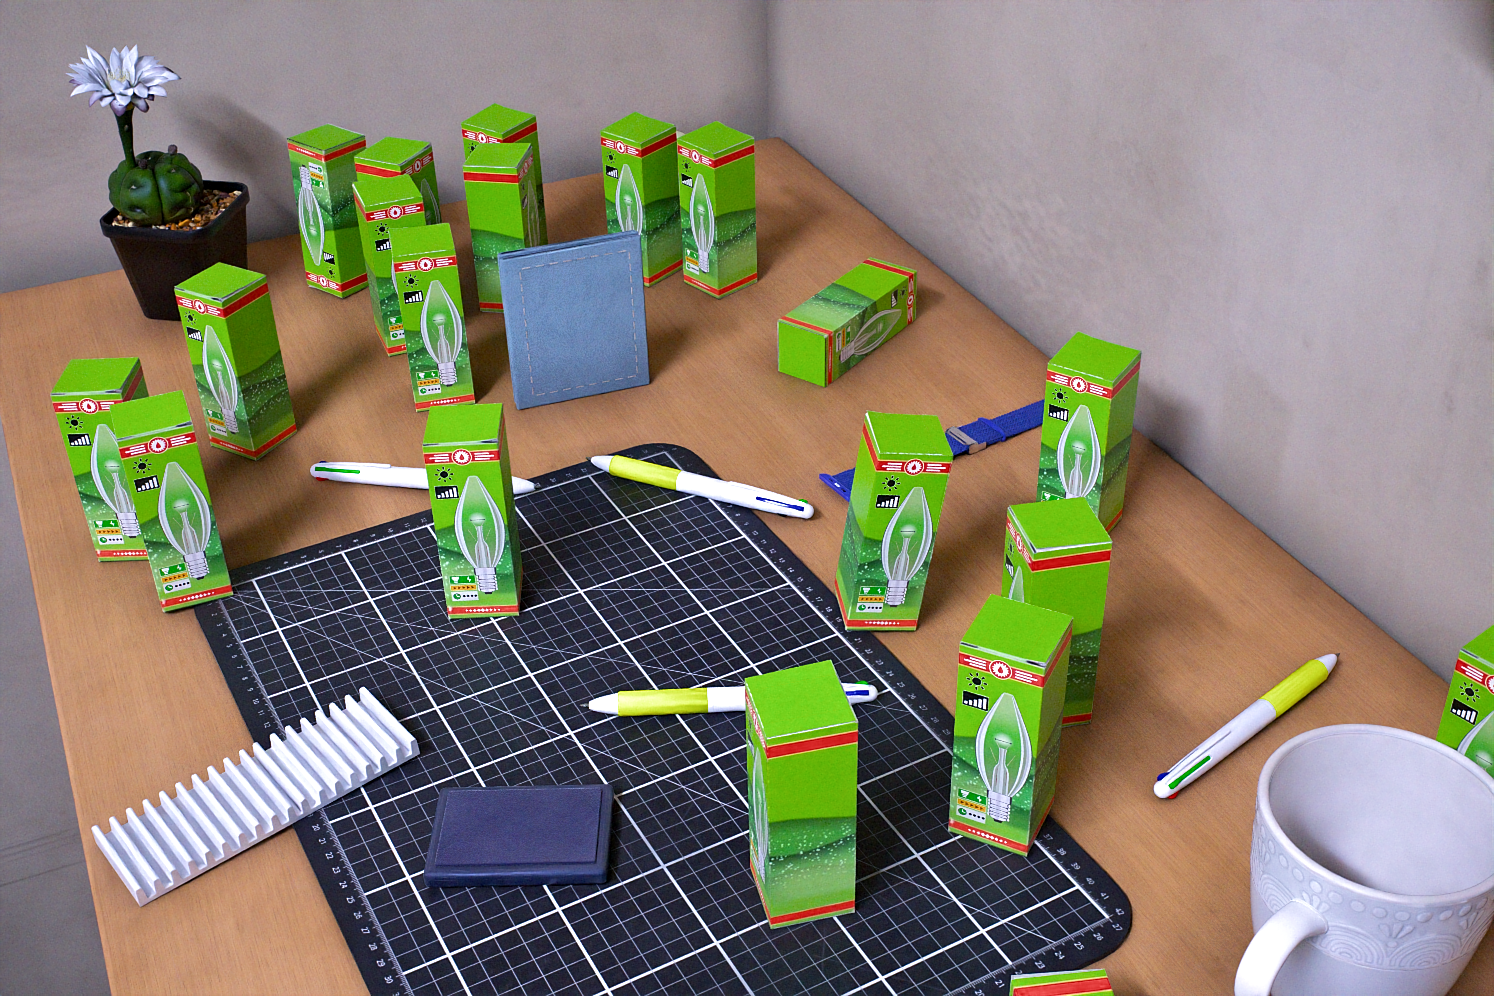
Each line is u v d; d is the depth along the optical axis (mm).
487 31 1314
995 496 998
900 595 883
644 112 1405
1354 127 822
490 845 760
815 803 695
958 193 1190
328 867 766
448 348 1068
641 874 758
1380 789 693
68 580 950
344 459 1045
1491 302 772
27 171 1225
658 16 1367
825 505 994
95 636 909
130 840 772
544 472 1029
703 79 1412
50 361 1151
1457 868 679
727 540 962
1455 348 799
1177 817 784
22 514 1004
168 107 1243
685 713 841
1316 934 627
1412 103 785
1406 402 838
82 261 1274
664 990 706
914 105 1216
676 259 1233
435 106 1327
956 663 876
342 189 1179
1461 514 823
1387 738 681
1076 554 775
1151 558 946
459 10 1297
